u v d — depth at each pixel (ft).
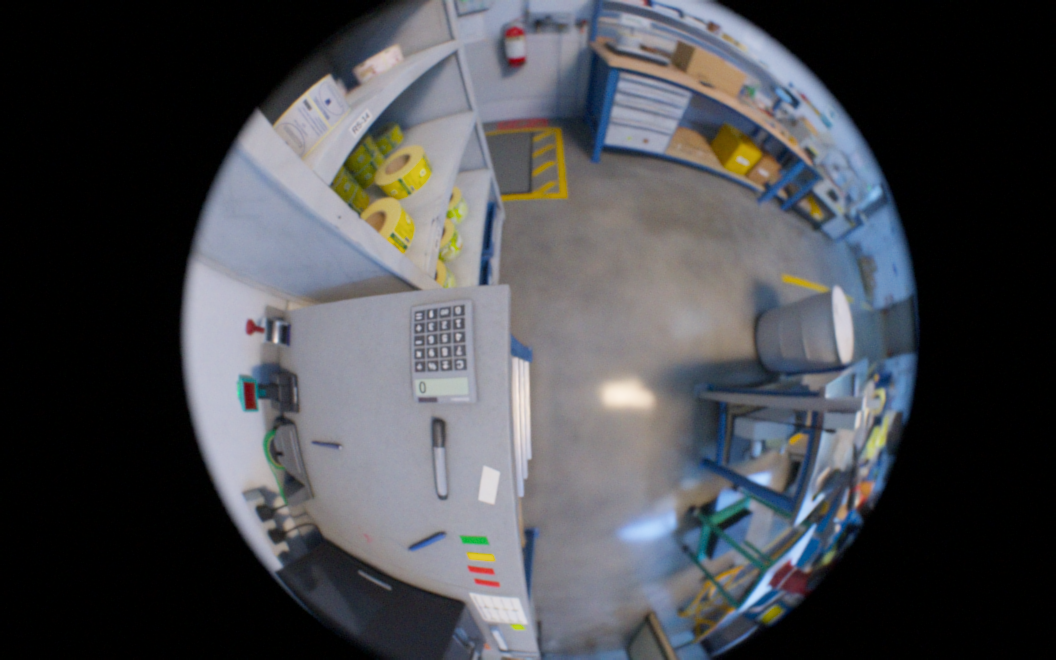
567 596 2.991
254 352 0.716
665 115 2.902
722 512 2.789
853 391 1.086
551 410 3.831
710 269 4.295
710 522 2.644
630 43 1.606
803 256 4.558
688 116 4.167
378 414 0.978
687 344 4.022
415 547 0.806
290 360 1.008
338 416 0.963
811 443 1.218
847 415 0.672
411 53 0.704
